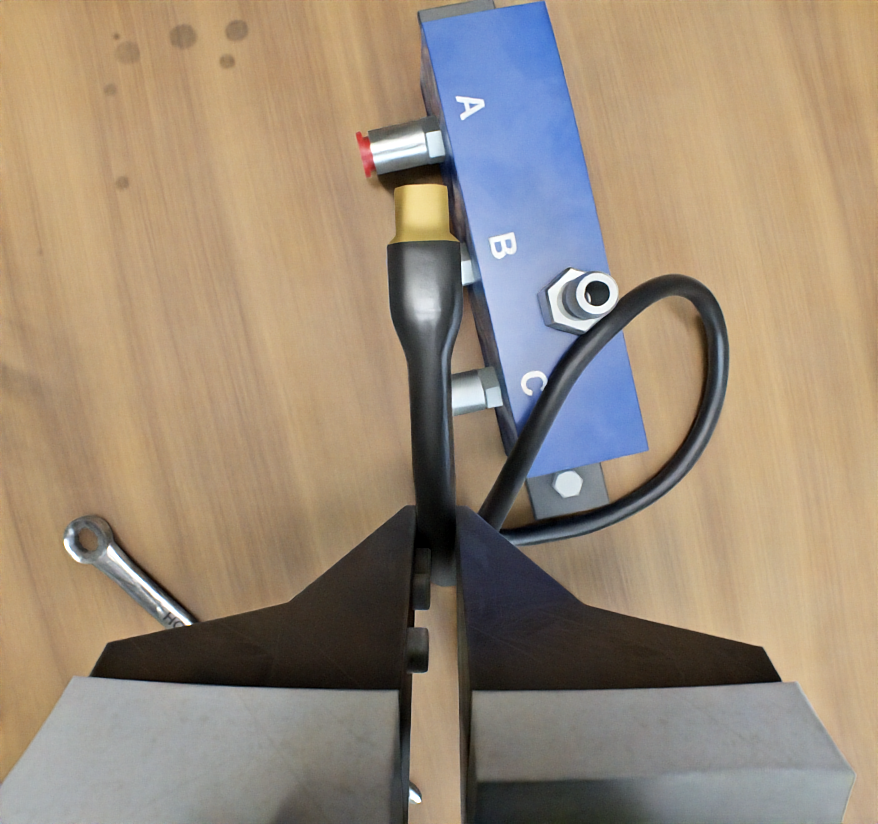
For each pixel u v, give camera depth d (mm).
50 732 64
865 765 269
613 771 62
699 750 64
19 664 253
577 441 207
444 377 109
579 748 64
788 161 256
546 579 100
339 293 252
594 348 195
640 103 252
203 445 252
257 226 249
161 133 246
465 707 83
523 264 204
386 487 256
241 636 82
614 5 250
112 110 245
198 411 252
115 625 254
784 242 257
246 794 59
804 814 64
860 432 262
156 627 255
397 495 256
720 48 253
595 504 254
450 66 200
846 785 62
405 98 249
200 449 252
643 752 64
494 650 80
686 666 77
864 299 260
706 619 263
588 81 251
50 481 251
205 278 249
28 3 242
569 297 177
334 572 101
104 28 243
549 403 193
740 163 255
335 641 82
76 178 246
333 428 254
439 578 131
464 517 126
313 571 256
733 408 259
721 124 254
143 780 60
